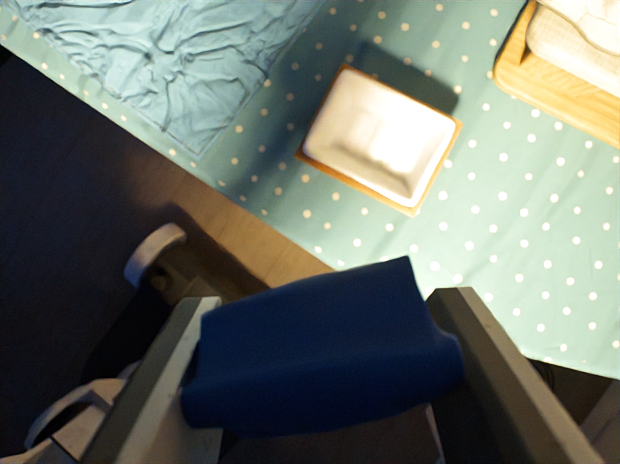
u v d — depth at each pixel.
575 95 0.438
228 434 1.240
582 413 1.335
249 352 0.067
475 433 0.061
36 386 1.459
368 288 0.070
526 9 0.448
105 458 0.050
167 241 1.242
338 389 0.064
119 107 0.493
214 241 1.405
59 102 1.435
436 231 0.472
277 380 0.064
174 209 1.413
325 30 0.476
